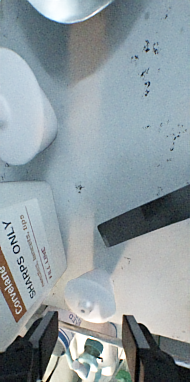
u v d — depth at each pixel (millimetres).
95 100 122
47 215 165
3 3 118
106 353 418
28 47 124
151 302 191
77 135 139
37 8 92
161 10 91
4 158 122
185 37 92
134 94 112
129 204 148
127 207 150
